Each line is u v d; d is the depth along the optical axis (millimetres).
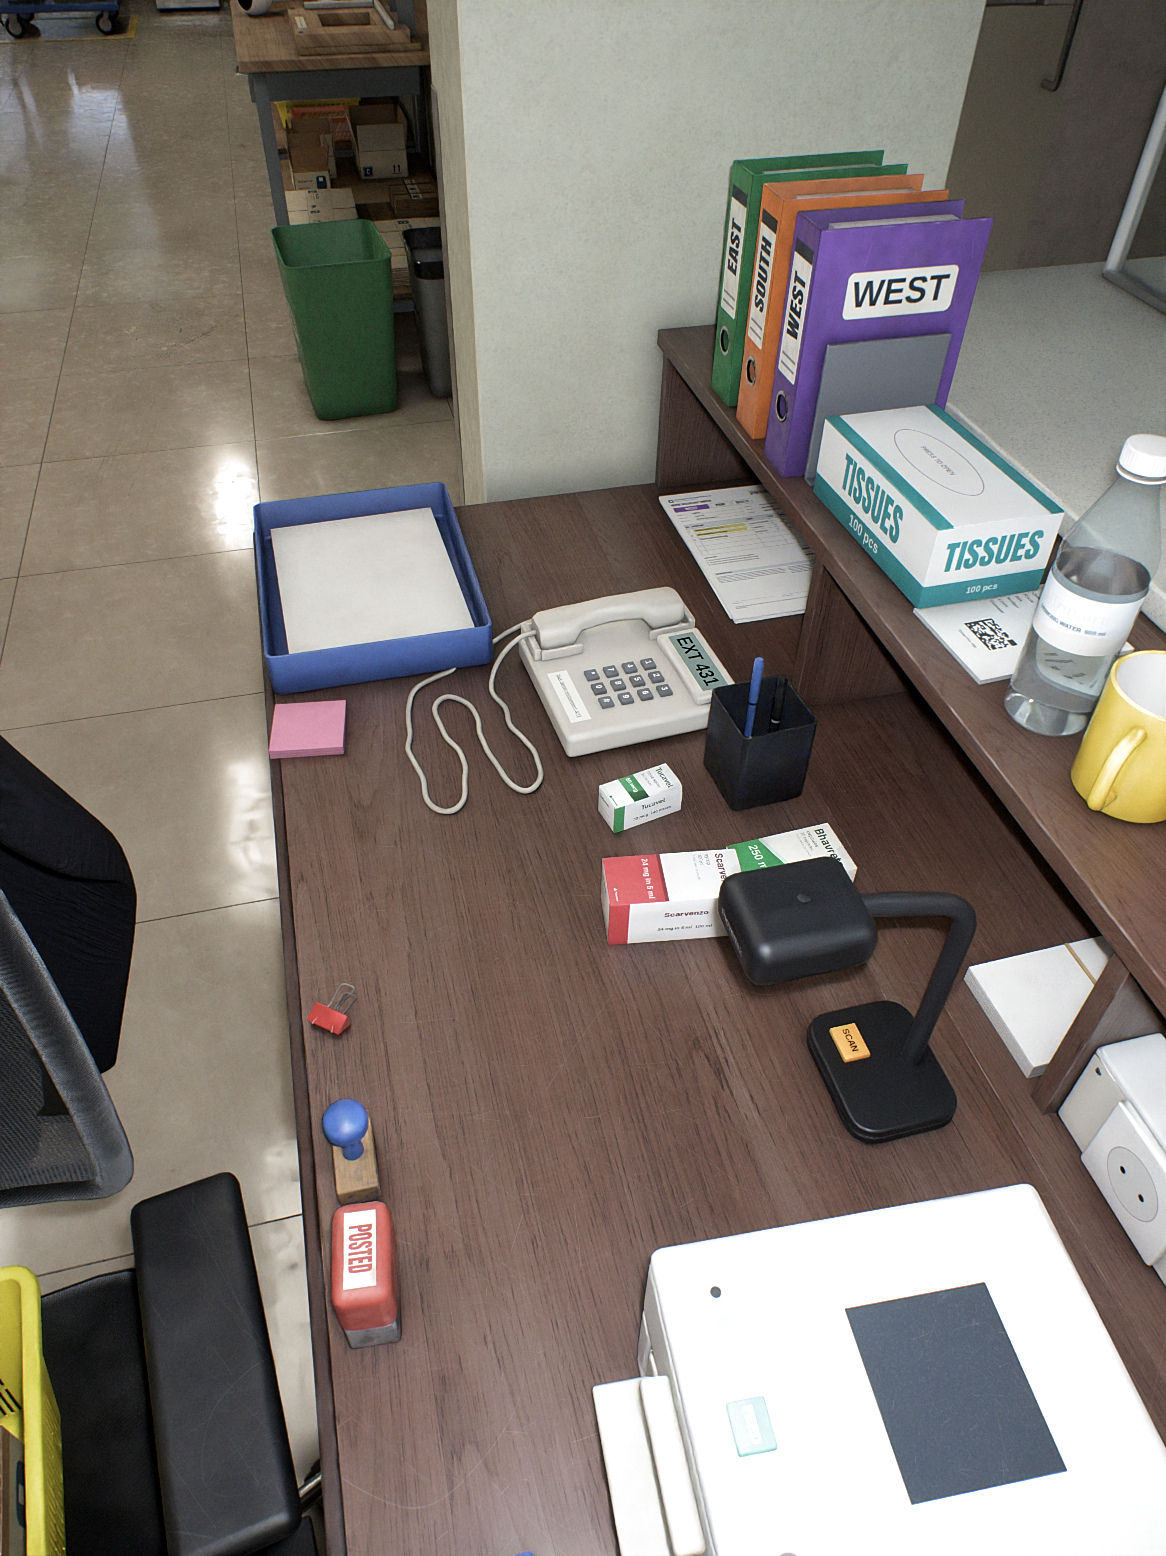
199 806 2125
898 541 955
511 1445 679
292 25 3156
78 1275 1480
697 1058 878
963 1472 521
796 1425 535
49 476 3057
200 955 1867
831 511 1067
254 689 2386
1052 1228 608
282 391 3463
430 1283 749
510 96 1198
